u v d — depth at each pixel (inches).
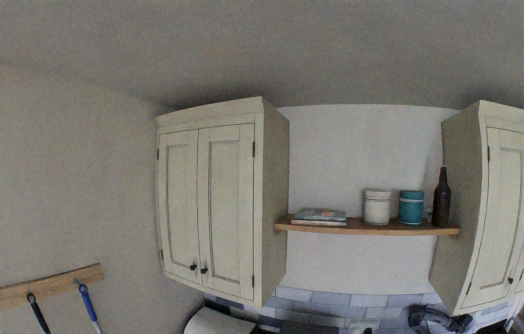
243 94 32.22
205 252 29.95
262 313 40.63
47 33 7.36
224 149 28.84
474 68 13.30
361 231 26.54
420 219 25.60
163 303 33.44
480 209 16.34
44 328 8.51
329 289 35.90
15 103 9.30
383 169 32.77
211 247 29.67
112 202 25.69
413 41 13.48
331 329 29.39
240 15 13.30
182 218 31.87
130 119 28.40
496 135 15.09
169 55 18.40
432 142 29.26
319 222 29.57
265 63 21.90
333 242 35.86
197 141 30.20
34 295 9.43
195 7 11.69
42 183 14.56
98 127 22.80
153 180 34.04
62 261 16.10
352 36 15.19
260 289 26.78
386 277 32.05
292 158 38.53
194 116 30.17
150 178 33.35
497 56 9.12
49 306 11.76
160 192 33.31
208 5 11.69
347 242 34.96
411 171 30.90
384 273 32.24
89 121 21.18
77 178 19.92
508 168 14.47
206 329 34.91
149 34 13.95
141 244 30.65
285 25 14.70
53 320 11.40
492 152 15.52
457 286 17.95
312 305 36.73
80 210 20.19
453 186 24.36
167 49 17.15
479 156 16.91
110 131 24.95
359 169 34.30
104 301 21.20
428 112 29.29
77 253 18.76
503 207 14.79
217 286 29.39
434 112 28.82
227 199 28.72
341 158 35.41
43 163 14.68
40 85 12.43
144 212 31.88
